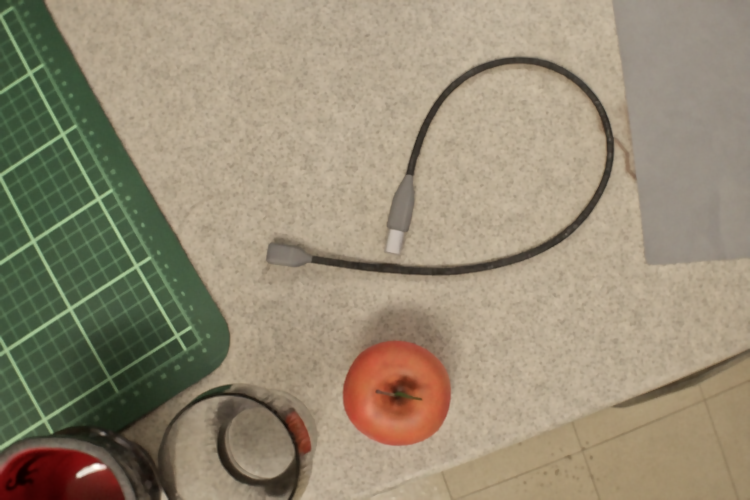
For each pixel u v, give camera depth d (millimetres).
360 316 533
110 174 540
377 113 551
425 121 545
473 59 557
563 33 561
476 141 550
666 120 552
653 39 560
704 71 557
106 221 536
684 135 551
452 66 556
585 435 1420
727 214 544
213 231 540
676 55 559
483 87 555
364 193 544
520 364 530
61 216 536
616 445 1418
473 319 534
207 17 560
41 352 524
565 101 554
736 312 536
